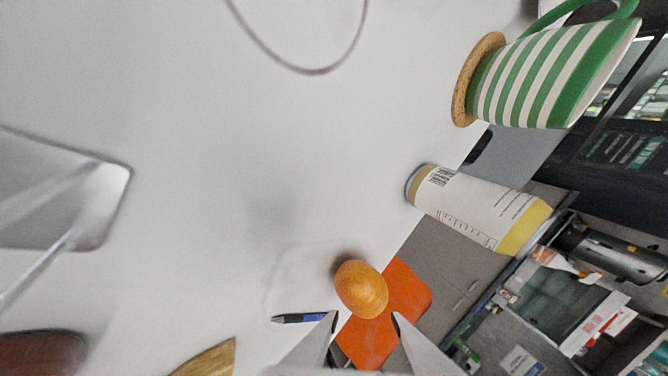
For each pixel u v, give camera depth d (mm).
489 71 175
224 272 143
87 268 95
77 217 81
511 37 209
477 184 176
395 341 516
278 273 178
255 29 87
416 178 215
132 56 71
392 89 149
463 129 249
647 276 961
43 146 68
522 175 431
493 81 172
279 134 116
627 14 134
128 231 97
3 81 60
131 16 67
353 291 190
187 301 137
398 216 264
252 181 121
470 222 171
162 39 73
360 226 220
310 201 157
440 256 1423
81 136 74
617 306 913
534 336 1322
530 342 1326
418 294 499
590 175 679
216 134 98
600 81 163
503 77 164
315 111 122
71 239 83
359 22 111
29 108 64
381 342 532
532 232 139
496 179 454
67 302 97
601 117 593
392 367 1402
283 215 148
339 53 113
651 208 935
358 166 170
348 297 194
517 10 191
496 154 466
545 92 147
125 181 84
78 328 105
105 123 75
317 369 55
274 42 93
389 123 166
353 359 546
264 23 88
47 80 64
